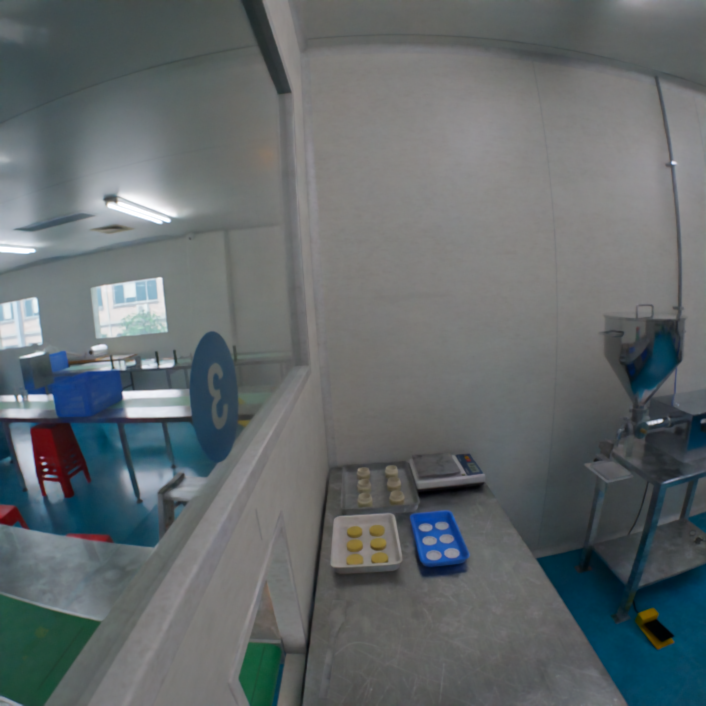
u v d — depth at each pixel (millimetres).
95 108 1601
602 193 1587
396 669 664
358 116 1536
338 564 1040
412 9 1192
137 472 3263
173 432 4375
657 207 1592
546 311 1687
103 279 6090
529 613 768
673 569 1320
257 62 1520
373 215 1615
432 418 1770
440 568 990
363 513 1300
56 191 2678
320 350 1698
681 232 1612
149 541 2211
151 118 1886
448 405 1759
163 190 3348
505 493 1844
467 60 1482
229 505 431
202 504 432
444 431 1781
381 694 602
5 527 1069
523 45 1393
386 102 1524
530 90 1504
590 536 1649
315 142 1557
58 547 1013
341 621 816
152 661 207
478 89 1509
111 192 3079
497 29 1292
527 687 565
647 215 1601
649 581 1302
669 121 1504
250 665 661
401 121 1541
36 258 5435
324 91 1514
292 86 1144
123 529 2324
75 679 171
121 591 859
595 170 1568
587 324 1697
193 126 2114
